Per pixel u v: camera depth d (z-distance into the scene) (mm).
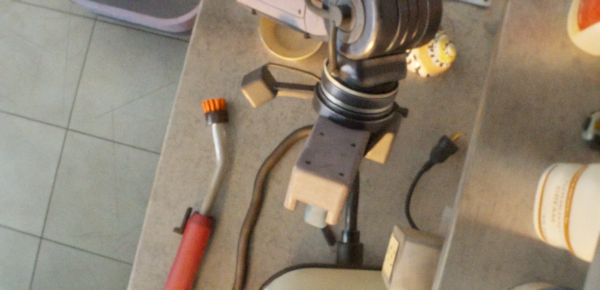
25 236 2004
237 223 1069
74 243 1997
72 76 2000
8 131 2009
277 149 1051
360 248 962
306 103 1065
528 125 595
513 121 595
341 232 976
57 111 2002
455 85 1054
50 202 2001
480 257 596
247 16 1070
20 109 2007
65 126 2000
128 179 1990
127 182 1990
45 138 2003
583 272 592
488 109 597
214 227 1071
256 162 1068
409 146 1057
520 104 595
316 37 583
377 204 1059
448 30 1055
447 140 1022
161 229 1075
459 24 1054
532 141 595
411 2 502
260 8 623
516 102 595
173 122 1075
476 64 1053
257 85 578
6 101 2010
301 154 523
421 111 1056
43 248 2001
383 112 564
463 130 1053
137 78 1990
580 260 592
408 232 667
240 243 1052
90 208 1995
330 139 543
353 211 966
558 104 594
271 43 1047
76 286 1996
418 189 1056
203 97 1073
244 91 582
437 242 638
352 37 511
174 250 1074
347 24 510
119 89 1993
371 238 1059
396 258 643
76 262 1996
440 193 1054
